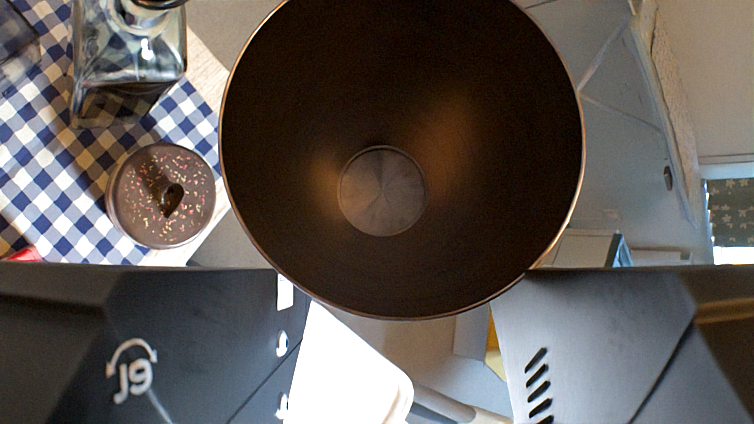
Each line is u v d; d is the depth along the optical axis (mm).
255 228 96
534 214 111
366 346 514
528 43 103
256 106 112
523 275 91
